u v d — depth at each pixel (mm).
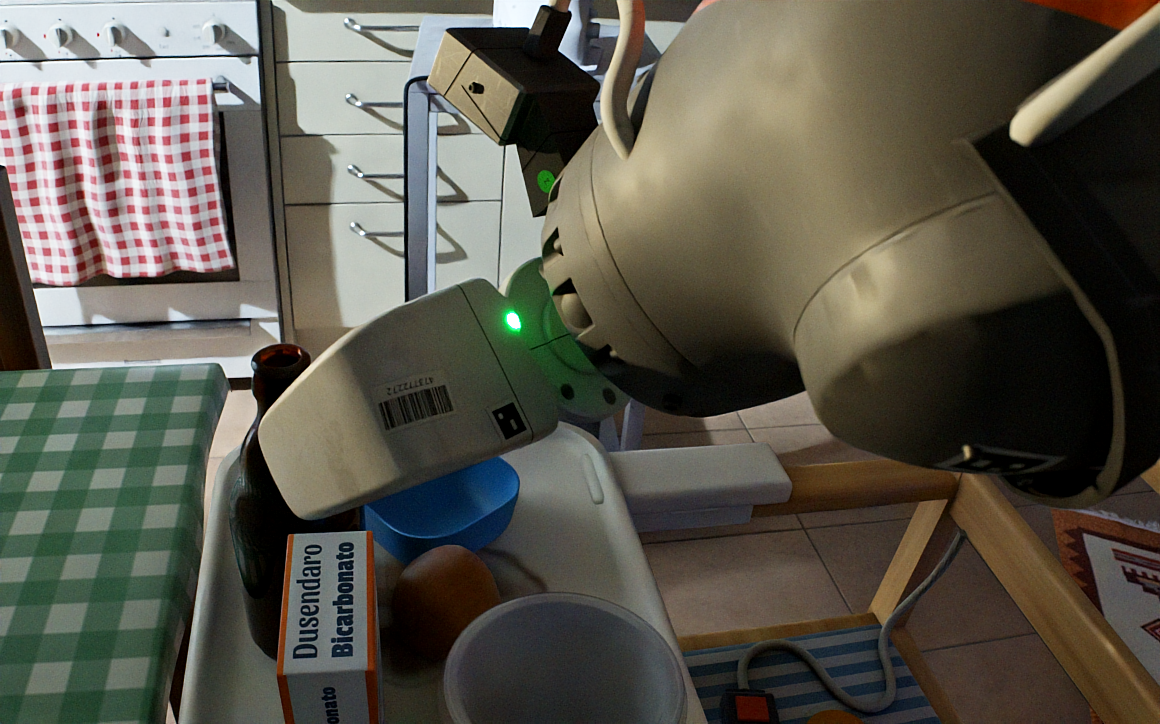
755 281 221
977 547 729
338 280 1948
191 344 1931
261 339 1959
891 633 839
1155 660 1556
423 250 1342
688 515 696
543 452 720
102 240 1701
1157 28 151
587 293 264
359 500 282
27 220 1641
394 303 2004
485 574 531
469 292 301
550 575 610
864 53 177
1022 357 167
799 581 1682
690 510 695
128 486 642
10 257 759
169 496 638
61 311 1818
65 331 1827
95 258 1718
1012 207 161
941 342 171
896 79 173
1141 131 162
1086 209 157
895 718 731
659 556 1712
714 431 2058
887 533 1810
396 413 272
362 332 274
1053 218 157
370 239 1913
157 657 521
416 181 1284
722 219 219
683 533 1770
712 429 2063
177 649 556
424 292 1379
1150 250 156
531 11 1272
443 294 294
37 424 691
